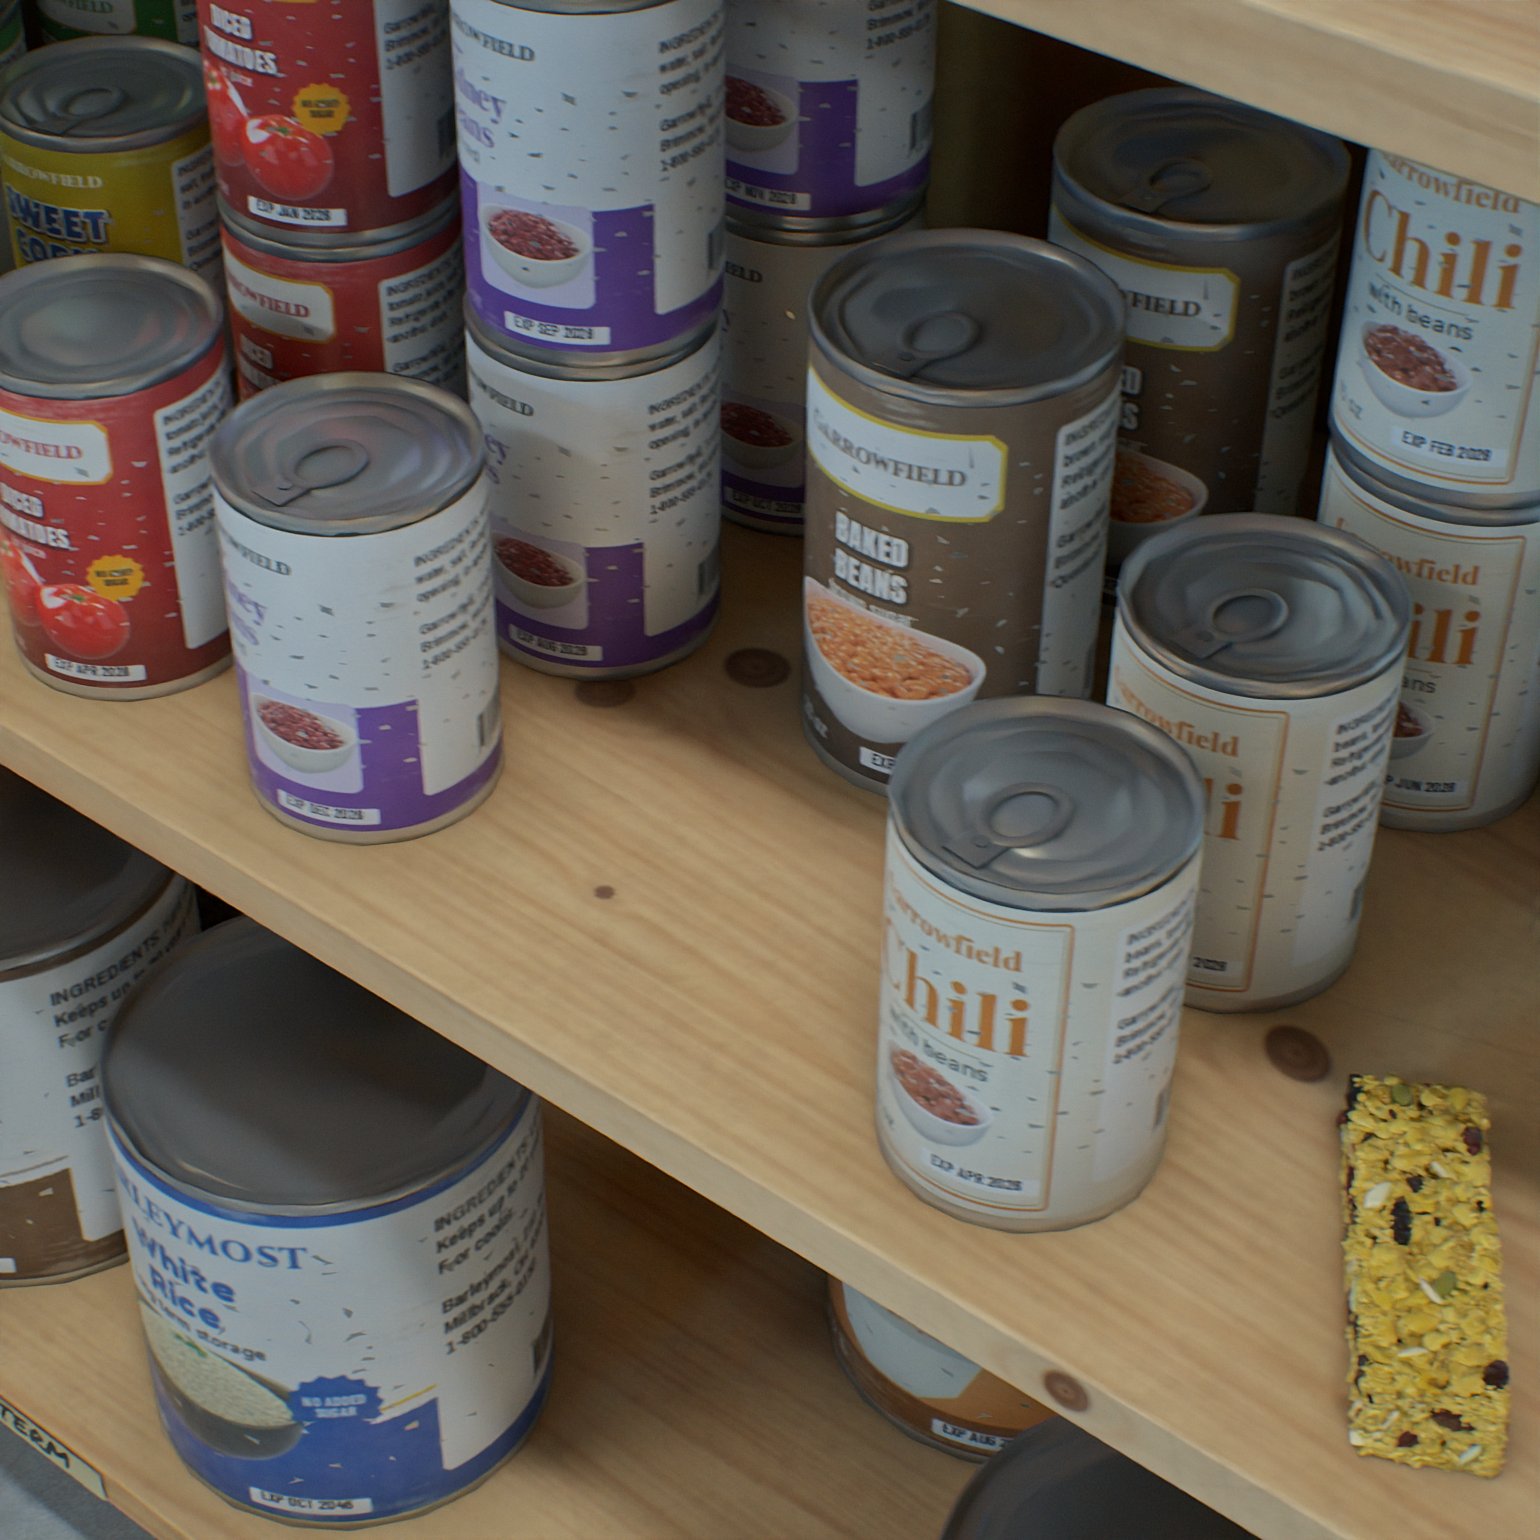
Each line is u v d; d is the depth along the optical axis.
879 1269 0.755
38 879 1.167
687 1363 1.209
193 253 1.001
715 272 0.866
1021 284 0.844
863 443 0.818
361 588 0.813
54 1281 1.237
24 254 1.003
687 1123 0.785
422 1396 1.110
